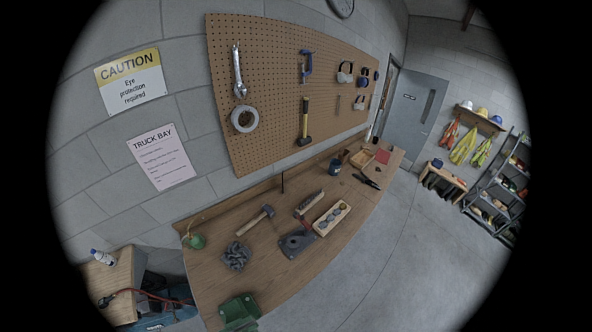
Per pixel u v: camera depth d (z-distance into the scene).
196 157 0.532
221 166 0.639
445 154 1.627
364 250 1.233
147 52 0.226
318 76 0.711
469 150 1.168
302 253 0.578
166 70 0.302
